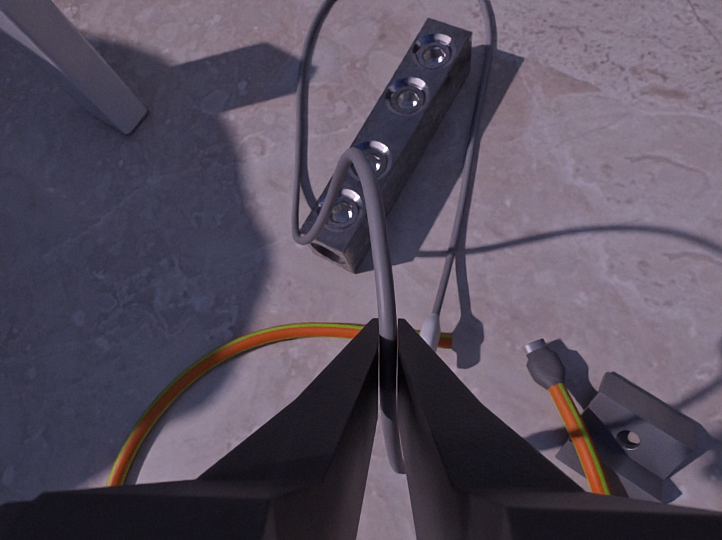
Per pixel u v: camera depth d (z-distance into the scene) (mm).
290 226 302
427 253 285
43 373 299
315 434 81
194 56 349
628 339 257
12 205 336
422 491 92
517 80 308
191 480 69
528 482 71
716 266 261
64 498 51
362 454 101
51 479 280
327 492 75
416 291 280
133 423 282
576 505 53
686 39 299
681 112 287
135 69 353
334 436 81
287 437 81
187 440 275
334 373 99
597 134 291
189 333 292
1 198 339
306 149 316
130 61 356
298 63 335
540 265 274
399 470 149
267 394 276
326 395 92
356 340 113
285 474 73
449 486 72
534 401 255
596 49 306
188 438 275
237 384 280
